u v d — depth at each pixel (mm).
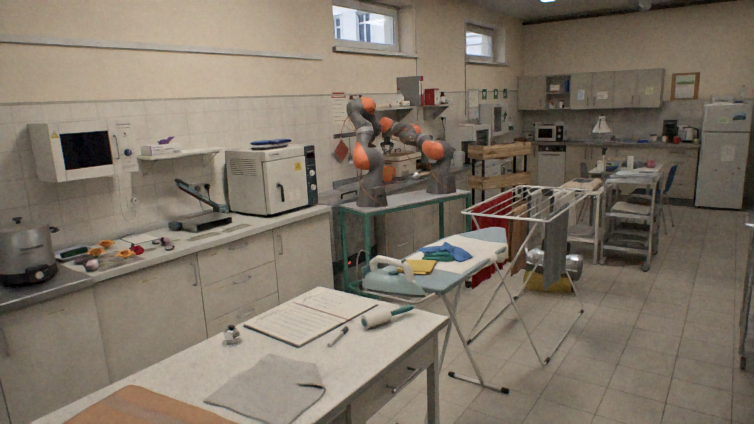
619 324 3629
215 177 3680
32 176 2704
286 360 1561
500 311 3907
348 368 1511
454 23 6441
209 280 3009
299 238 3614
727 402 2660
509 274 4758
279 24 4041
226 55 3656
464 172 5724
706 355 3144
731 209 6871
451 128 6283
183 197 3479
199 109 3516
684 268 4695
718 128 6659
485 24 7365
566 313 3855
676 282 4364
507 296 4238
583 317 3772
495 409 2710
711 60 7060
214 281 3040
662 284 4335
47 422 1299
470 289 4431
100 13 2910
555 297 4169
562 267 3314
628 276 4562
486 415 2662
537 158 8242
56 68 2749
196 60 3459
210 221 3220
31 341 2224
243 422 1271
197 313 2961
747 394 2719
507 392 2835
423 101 5432
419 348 1742
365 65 5011
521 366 3130
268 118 4043
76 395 2407
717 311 3757
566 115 8374
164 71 3274
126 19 3037
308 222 3675
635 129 7807
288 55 4130
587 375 2992
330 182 4743
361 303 1976
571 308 3941
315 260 3778
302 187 3695
